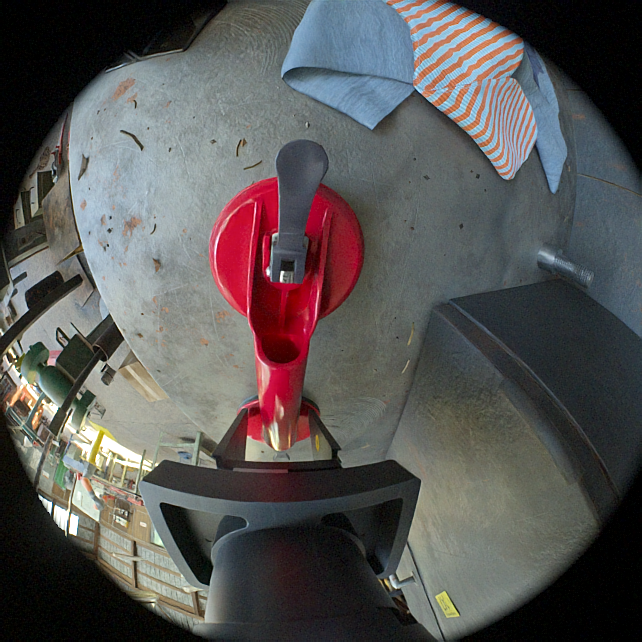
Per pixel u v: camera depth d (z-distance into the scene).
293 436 0.110
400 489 0.052
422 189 0.086
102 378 0.652
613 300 0.078
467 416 0.098
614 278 0.072
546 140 0.052
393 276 0.113
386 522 0.056
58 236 0.259
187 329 0.102
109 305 0.077
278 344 0.090
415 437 0.175
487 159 0.077
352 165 0.075
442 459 0.125
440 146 0.072
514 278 0.138
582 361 0.058
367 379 0.161
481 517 0.068
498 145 0.059
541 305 0.112
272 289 0.088
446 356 0.116
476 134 0.058
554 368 0.063
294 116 0.057
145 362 0.106
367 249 0.101
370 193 0.085
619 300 0.068
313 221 0.075
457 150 0.074
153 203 0.061
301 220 0.059
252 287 0.073
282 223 0.058
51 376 0.260
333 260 0.087
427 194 0.088
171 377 0.119
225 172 0.065
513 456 0.058
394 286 0.117
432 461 0.141
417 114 0.061
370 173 0.079
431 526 0.131
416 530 0.169
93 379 1.040
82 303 0.689
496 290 0.138
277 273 0.066
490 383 0.079
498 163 0.070
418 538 0.160
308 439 0.204
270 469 0.065
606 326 0.070
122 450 1.906
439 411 0.130
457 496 0.099
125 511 2.145
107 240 0.059
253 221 0.068
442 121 0.063
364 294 0.116
